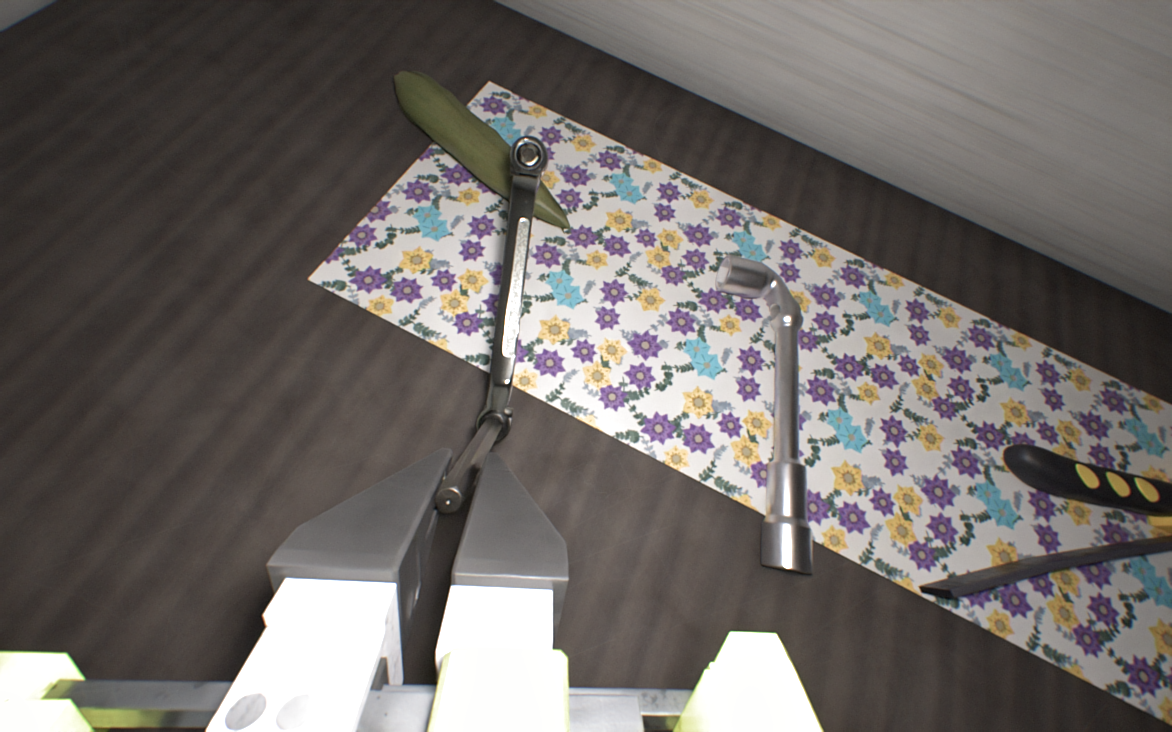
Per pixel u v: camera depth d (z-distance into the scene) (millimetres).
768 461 285
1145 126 293
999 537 287
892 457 298
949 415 315
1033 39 283
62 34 340
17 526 223
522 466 265
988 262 377
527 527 112
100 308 268
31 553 220
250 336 273
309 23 378
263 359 269
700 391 297
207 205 302
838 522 277
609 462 273
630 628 241
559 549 105
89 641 210
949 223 388
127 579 221
